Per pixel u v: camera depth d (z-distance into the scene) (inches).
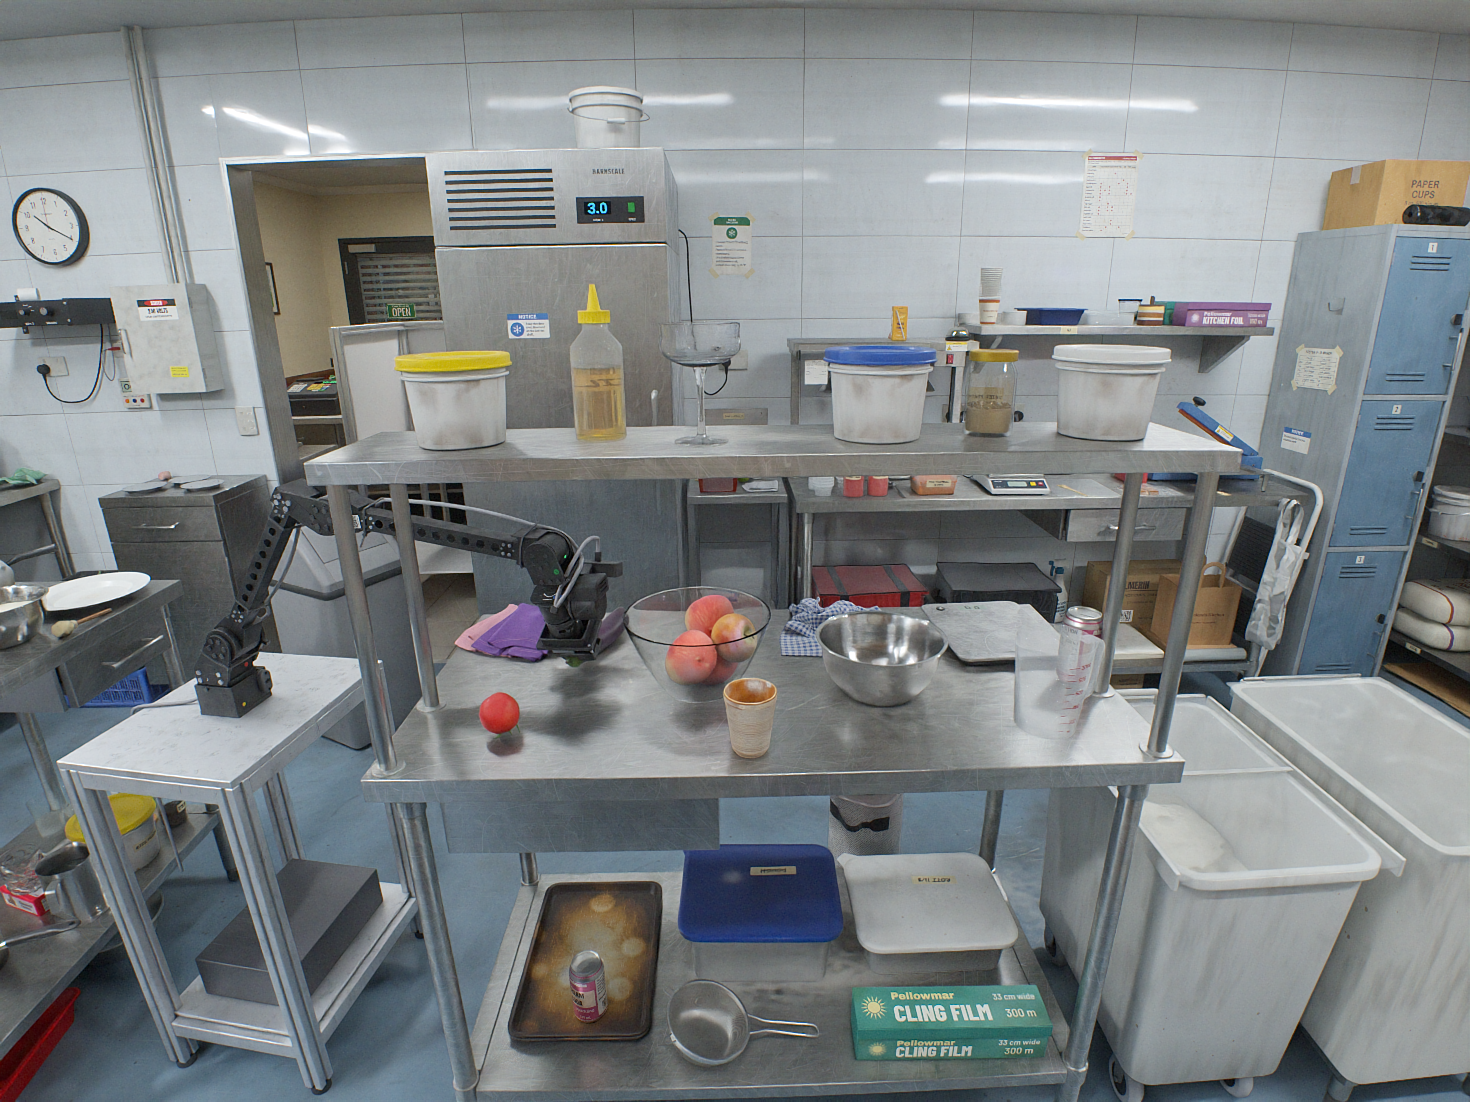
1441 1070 53.07
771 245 110.38
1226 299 114.02
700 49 102.08
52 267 108.46
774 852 65.66
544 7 99.05
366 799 42.04
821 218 109.38
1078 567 127.45
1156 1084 53.91
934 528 124.69
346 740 106.47
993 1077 51.66
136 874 69.50
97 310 106.99
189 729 55.20
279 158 104.77
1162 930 49.54
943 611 61.22
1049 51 102.94
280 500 50.03
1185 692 119.72
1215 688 120.72
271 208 220.51
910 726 46.57
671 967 61.11
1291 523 100.46
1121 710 47.88
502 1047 54.20
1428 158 107.85
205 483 110.19
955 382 108.54
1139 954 52.28
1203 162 107.79
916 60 103.03
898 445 38.46
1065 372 39.83
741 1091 51.44
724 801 95.48
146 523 107.04
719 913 59.05
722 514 123.12
